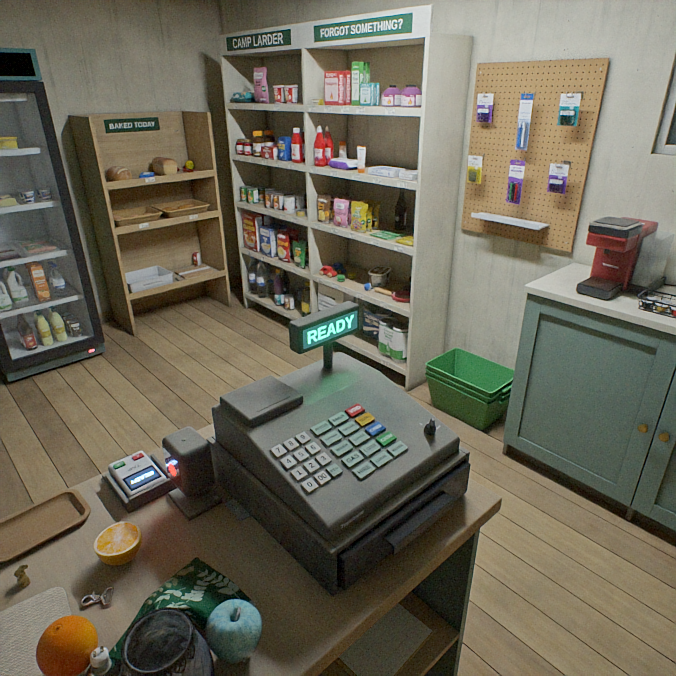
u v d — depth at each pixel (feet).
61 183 9.800
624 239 6.194
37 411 9.641
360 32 8.312
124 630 2.549
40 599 2.697
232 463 3.184
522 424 7.884
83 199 11.967
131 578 2.819
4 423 9.305
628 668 5.305
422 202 8.536
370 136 10.262
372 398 3.390
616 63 6.732
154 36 11.848
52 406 9.839
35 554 2.971
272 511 2.946
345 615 2.610
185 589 2.685
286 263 12.056
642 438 6.522
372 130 10.176
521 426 7.910
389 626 3.991
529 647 5.522
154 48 11.931
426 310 9.642
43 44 10.511
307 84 9.673
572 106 7.005
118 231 11.446
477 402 8.654
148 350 11.840
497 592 6.113
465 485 3.272
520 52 7.599
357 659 3.764
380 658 3.769
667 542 6.755
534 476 7.915
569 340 6.883
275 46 9.923
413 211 10.029
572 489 7.654
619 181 7.136
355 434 3.090
